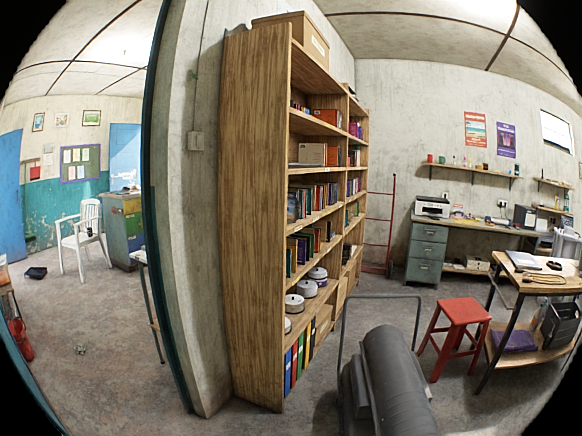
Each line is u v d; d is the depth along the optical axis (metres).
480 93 2.459
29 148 2.522
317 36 1.106
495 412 0.852
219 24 0.891
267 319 1.086
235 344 1.197
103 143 4.071
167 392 1.228
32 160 2.638
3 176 1.917
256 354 1.156
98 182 4.118
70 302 1.908
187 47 0.782
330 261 1.890
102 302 2.064
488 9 1.009
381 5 1.614
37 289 1.905
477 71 2.395
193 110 0.888
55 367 1.021
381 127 3.096
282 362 1.107
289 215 1.113
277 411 1.196
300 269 1.234
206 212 1.036
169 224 0.868
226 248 1.101
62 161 3.286
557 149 2.026
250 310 1.113
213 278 1.112
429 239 2.550
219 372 1.182
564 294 0.787
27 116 2.259
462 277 2.869
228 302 1.156
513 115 2.307
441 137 2.813
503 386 1.047
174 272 0.903
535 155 2.258
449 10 1.353
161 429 0.936
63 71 2.029
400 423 0.648
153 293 0.973
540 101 2.007
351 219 2.322
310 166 1.212
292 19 0.945
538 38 0.778
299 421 1.132
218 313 1.159
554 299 1.591
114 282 2.504
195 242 0.994
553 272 0.983
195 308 1.016
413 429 0.595
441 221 2.451
